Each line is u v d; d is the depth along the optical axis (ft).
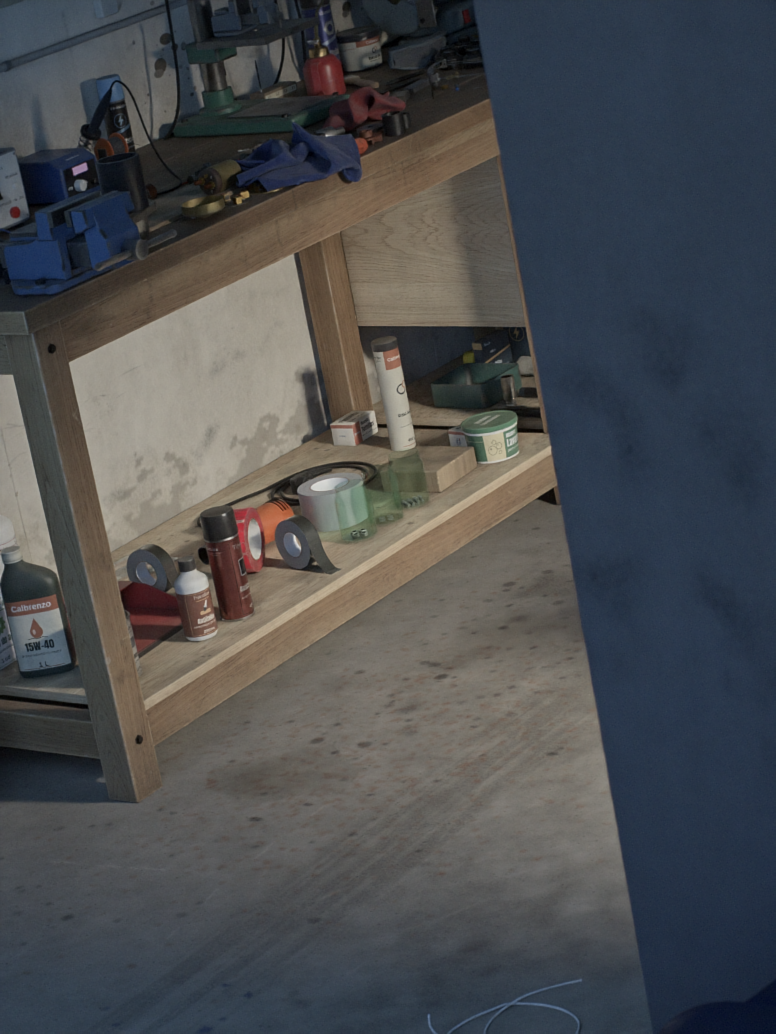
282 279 21.142
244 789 16.802
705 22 6.925
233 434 20.778
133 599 18.484
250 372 20.900
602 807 15.640
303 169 17.754
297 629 18.047
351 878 15.400
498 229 20.312
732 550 7.403
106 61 19.623
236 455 20.811
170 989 14.580
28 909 15.807
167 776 17.206
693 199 7.114
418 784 16.395
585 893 14.709
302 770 16.903
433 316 20.922
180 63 20.202
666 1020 8.081
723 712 7.596
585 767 16.178
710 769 7.687
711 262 7.145
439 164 19.020
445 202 20.508
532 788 16.047
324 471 20.352
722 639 7.518
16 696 18.973
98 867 16.156
